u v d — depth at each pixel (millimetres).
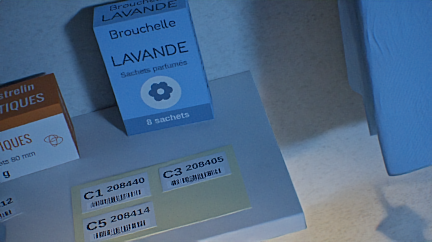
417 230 1260
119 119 1031
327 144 1145
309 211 1204
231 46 1038
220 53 1040
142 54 942
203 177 924
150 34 929
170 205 901
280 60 1061
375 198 1212
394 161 913
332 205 1205
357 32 952
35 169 982
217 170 928
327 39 1056
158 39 933
